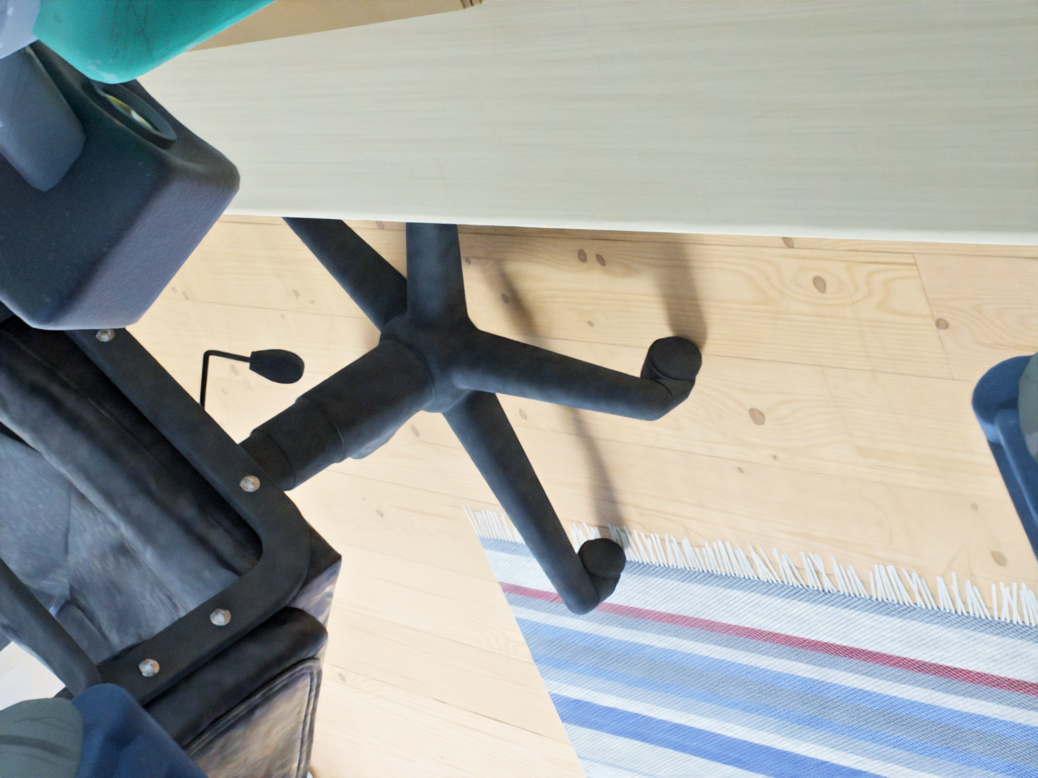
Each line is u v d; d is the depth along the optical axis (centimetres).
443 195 56.1
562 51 49.4
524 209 53.7
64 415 186.1
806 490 205.8
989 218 42.2
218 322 281.1
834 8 42.4
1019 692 197.3
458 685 283.7
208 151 24.8
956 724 206.8
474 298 232.0
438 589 273.8
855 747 221.5
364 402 216.4
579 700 260.3
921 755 213.7
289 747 188.1
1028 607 190.5
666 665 241.1
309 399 216.2
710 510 219.5
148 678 169.2
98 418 185.1
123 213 23.0
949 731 208.2
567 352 224.0
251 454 211.1
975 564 193.0
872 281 183.8
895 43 41.7
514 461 227.0
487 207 54.9
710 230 48.7
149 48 16.9
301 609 178.1
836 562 208.1
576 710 262.2
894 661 208.9
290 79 58.8
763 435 206.3
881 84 42.5
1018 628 192.7
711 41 45.5
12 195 23.3
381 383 217.8
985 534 189.9
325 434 214.2
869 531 201.8
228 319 278.5
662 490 224.1
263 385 280.9
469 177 54.8
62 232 23.1
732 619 226.3
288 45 58.0
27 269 23.2
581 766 269.5
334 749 326.6
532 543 229.1
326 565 179.5
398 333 221.6
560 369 210.5
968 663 200.6
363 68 55.8
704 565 225.5
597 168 50.6
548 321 223.6
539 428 235.8
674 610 233.9
